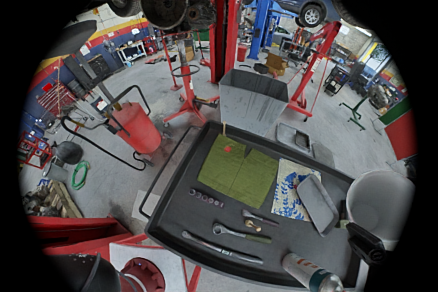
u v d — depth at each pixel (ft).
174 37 2.282
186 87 4.027
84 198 3.373
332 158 4.427
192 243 0.946
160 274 0.902
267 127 2.697
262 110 2.293
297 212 1.066
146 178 4.024
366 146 4.957
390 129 4.484
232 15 3.126
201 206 1.132
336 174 1.195
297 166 1.339
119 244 1.060
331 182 1.213
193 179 1.270
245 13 24.131
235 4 2.700
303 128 5.347
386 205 0.177
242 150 1.432
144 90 7.171
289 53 12.392
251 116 2.599
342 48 17.175
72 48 0.730
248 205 1.135
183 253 0.801
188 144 4.759
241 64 9.374
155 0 1.253
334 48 18.609
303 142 4.835
